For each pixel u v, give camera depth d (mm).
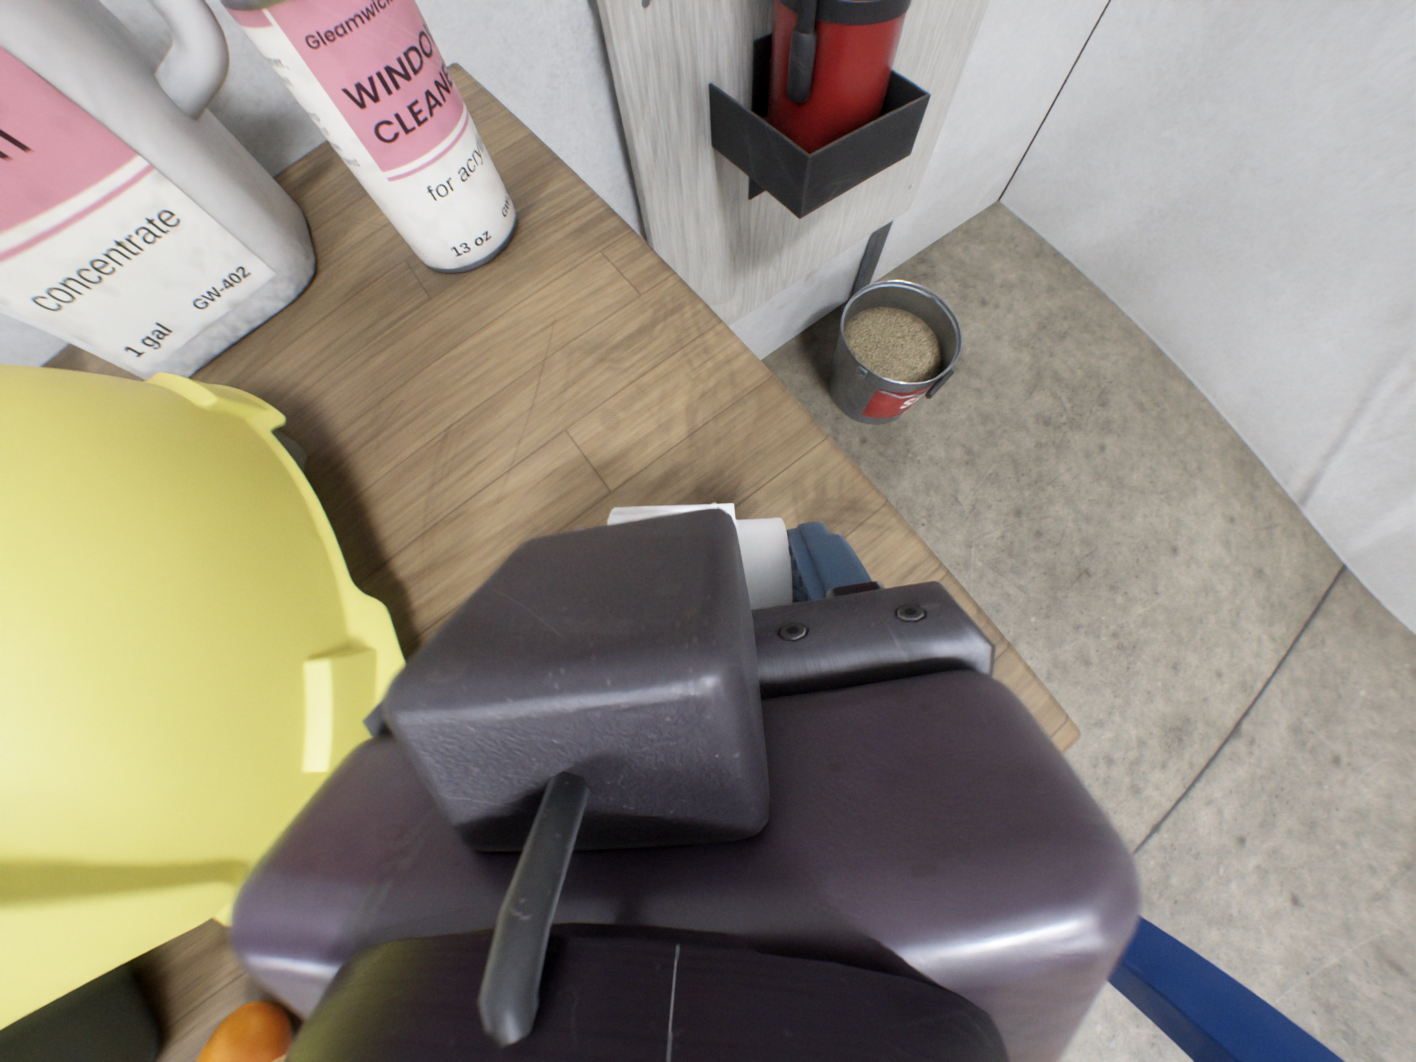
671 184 561
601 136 497
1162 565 1068
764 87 512
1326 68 645
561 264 260
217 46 173
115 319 204
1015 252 1323
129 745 99
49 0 140
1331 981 796
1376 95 629
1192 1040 181
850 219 878
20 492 93
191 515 130
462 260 253
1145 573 1066
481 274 262
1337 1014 784
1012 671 193
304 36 133
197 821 114
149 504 119
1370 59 618
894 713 50
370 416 243
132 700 101
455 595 215
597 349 244
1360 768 894
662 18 383
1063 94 1011
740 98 510
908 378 1038
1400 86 614
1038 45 802
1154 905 866
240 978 172
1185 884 870
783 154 458
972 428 1188
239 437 171
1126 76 868
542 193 276
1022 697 190
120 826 97
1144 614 1042
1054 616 1058
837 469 220
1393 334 742
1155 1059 780
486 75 375
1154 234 1048
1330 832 865
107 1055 154
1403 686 933
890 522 213
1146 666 1010
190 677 116
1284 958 810
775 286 916
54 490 99
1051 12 732
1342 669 956
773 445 225
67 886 88
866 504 215
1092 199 1132
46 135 144
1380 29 604
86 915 90
